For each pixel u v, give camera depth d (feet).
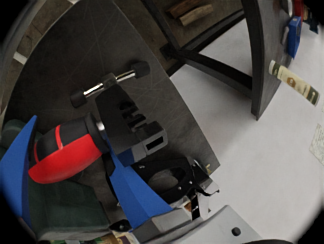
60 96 0.358
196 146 1.096
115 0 2.085
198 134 0.998
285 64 1.776
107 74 0.416
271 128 2.051
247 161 2.036
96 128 0.235
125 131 0.233
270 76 1.384
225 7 3.608
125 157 0.215
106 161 0.289
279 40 1.078
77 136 0.212
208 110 2.879
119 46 0.391
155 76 0.537
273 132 1.998
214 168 1.956
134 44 0.414
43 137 0.195
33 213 0.165
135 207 0.204
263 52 0.977
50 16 1.383
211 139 2.556
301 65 2.056
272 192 1.511
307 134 1.521
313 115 1.538
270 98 1.956
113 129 0.240
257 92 1.611
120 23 0.342
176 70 3.924
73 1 1.210
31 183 0.248
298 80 0.898
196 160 1.284
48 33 0.216
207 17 3.607
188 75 3.632
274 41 0.993
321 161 1.067
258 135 2.138
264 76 1.231
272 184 1.586
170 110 0.694
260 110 1.829
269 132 2.043
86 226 0.330
